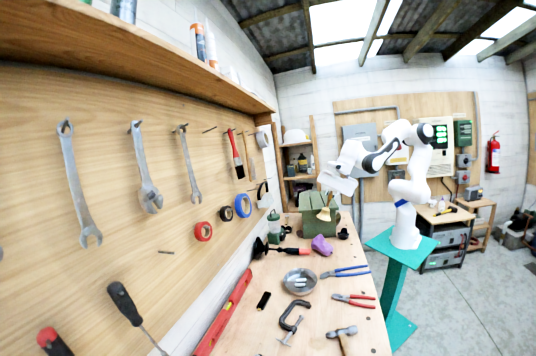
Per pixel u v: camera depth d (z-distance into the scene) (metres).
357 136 1.580
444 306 0.808
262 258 0.894
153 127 0.378
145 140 0.356
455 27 0.727
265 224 1.159
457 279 0.961
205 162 0.574
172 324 0.340
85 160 0.226
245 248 0.841
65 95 0.183
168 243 0.391
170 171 0.426
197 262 0.480
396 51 1.340
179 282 0.399
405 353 0.639
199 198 0.464
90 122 0.233
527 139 0.771
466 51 0.970
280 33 1.179
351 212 1.885
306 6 0.750
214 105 0.685
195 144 0.530
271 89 1.706
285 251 0.865
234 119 0.806
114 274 0.247
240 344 0.416
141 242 0.320
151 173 0.368
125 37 0.188
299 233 1.046
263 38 1.235
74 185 0.182
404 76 1.357
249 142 0.961
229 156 0.735
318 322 0.456
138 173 0.335
